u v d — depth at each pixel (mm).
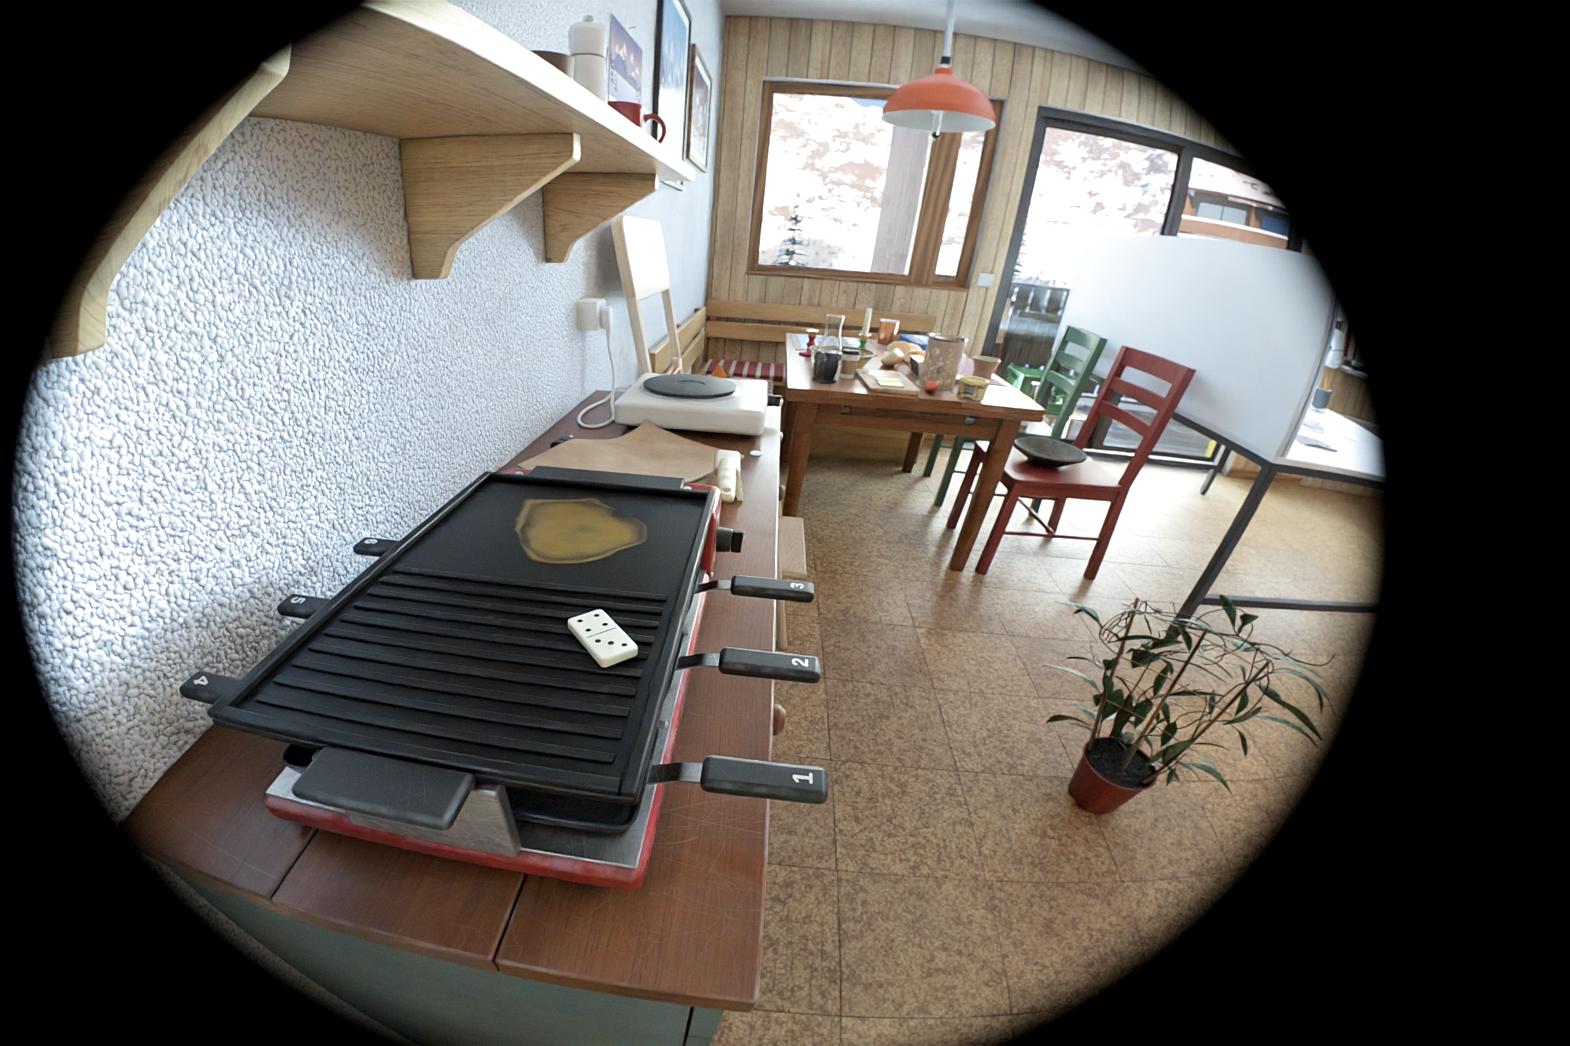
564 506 527
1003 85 2473
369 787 247
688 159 2062
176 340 343
